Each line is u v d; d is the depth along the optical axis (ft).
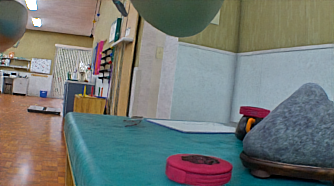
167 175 1.032
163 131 2.262
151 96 8.942
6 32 1.737
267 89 3.386
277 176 1.137
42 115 18.673
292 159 1.034
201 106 3.861
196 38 3.804
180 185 0.946
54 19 29.815
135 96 8.718
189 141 1.907
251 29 3.812
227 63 3.999
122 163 1.157
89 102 11.829
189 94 3.776
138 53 8.865
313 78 2.710
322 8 2.633
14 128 12.343
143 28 8.702
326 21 2.585
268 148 1.088
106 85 13.267
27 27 35.082
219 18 3.940
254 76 3.645
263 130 1.128
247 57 3.817
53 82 38.529
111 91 10.400
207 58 3.860
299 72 2.907
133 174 1.019
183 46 3.702
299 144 1.022
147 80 8.858
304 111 1.046
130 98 9.066
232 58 4.031
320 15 2.663
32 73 36.993
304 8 2.887
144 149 1.487
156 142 1.737
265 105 3.392
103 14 17.770
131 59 9.043
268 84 3.377
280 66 3.201
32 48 36.766
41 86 37.669
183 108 3.751
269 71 3.378
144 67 8.794
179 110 3.729
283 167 1.040
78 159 1.291
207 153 1.552
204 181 0.945
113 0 3.072
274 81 3.280
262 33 3.586
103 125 2.188
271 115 1.156
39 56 37.295
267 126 1.118
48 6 24.244
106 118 2.697
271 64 3.353
